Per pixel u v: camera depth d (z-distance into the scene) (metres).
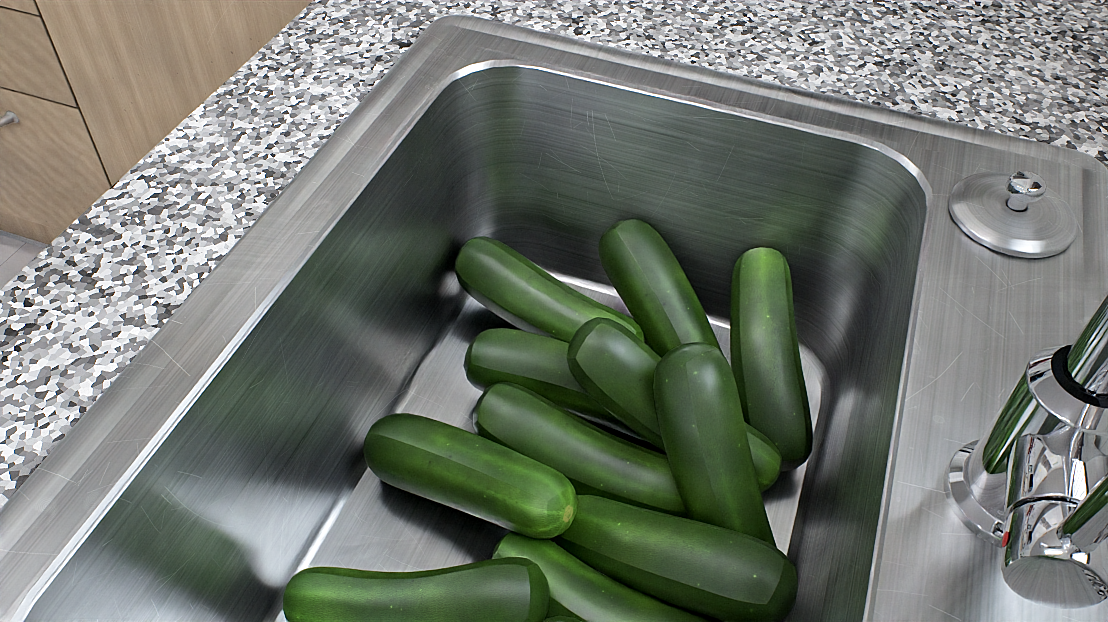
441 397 0.645
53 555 0.372
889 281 0.575
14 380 0.433
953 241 0.510
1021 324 0.470
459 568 0.498
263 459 0.496
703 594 0.481
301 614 0.504
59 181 1.484
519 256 0.671
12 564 0.369
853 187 0.592
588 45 0.629
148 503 0.414
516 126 0.650
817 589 0.475
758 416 0.587
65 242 0.495
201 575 0.466
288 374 0.500
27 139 1.435
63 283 0.475
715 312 0.699
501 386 0.583
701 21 0.661
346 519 0.580
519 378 0.606
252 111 0.576
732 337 0.613
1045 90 0.615
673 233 0.666
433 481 0.555
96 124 1.350
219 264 0.482
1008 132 0.583
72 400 0.426
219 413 0.449
